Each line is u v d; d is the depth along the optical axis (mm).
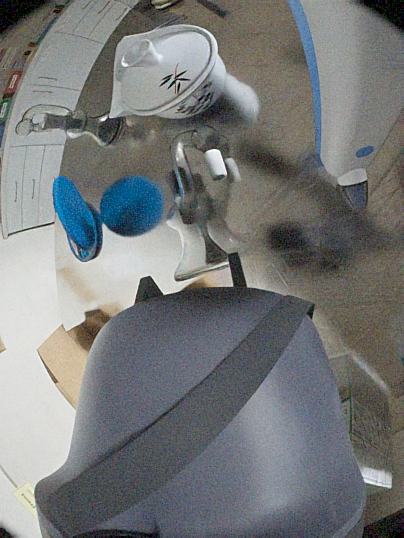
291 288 163
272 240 157
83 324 404
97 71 159
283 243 153
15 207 841
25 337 561
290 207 141
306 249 146
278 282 167
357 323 141
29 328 599
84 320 392
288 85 97
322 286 149
